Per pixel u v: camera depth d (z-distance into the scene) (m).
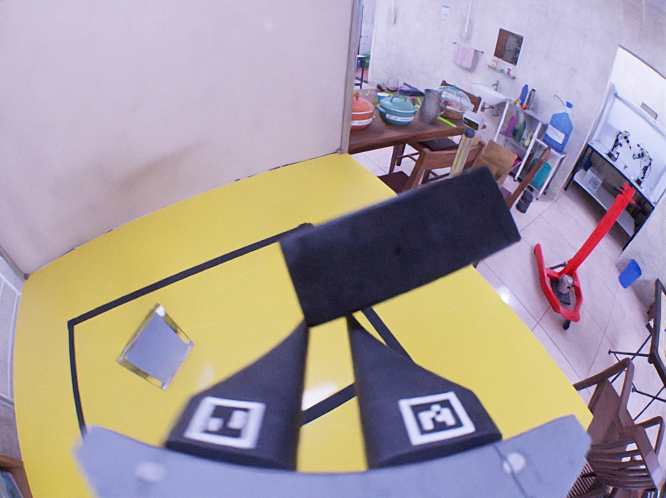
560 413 0.405
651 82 1.159
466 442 0.053
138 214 0.762
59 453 0.244
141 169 0.671
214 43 0.544
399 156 2.198
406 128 1.304
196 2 0.423
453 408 0.065
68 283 0.565
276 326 0.569
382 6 3.209
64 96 0.369
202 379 0.471
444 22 2.549
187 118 0.662
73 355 0.430
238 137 0.805
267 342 0.543
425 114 1.362
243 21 0.534
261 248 0.712
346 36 0.717
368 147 1.273
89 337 0.475
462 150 0.556
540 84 1.952
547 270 1.589
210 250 0.697
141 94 0.526
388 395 0.076
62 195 0.528
